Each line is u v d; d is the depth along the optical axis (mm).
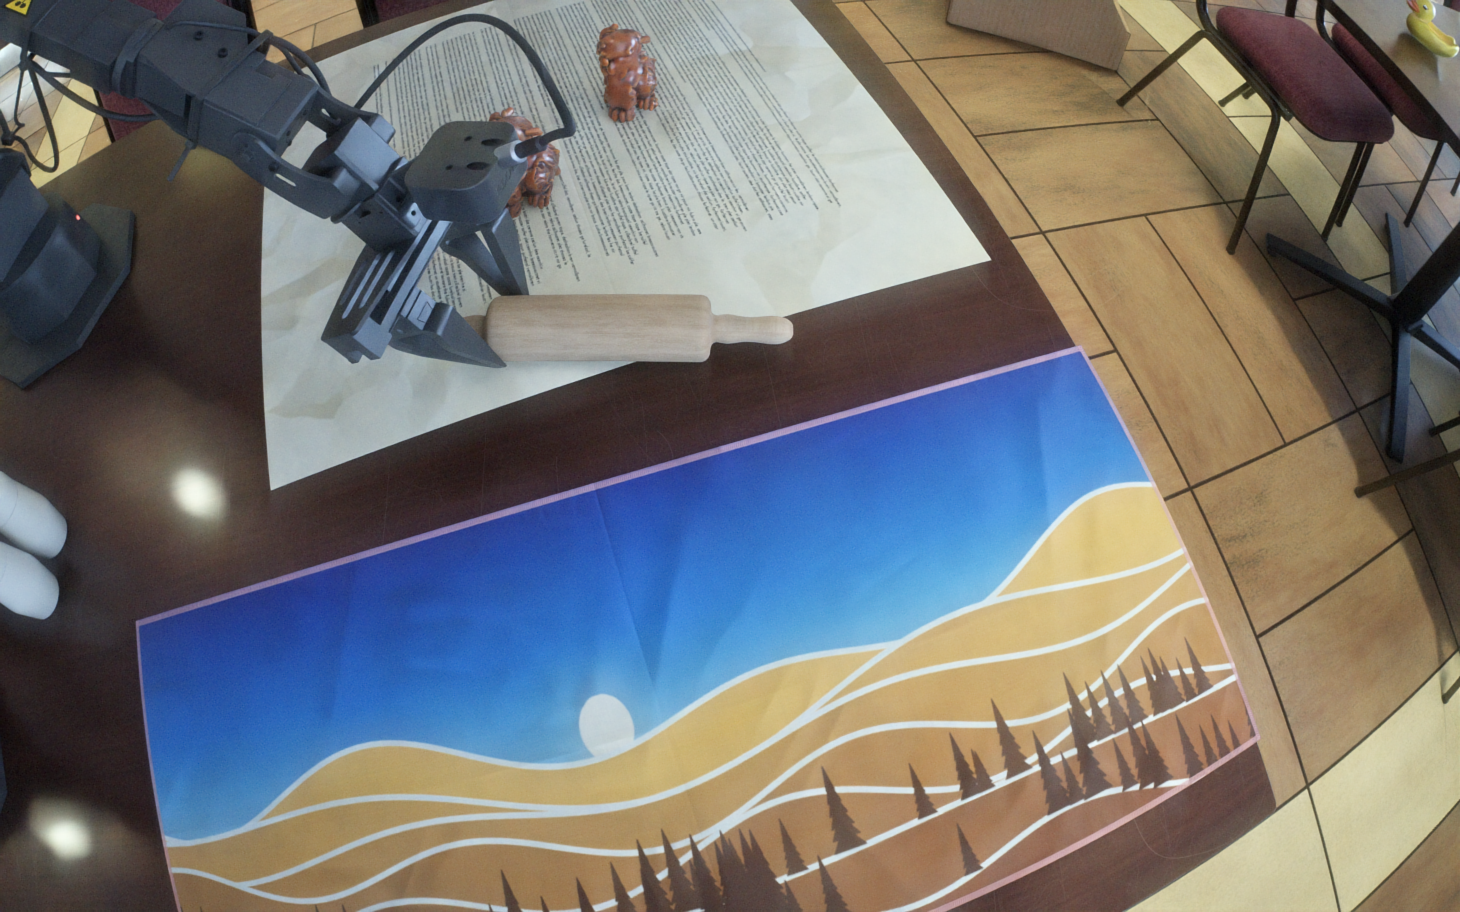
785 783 402
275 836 380
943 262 547
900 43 1816
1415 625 1154
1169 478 1299
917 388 503
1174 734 405
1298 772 1058
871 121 612
